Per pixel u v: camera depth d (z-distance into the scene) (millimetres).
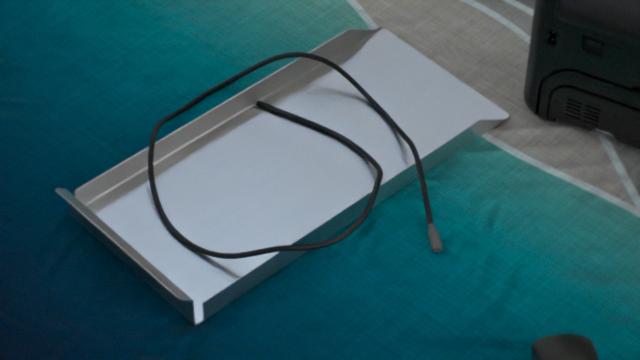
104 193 1503
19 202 1497
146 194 1504
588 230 1482
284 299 1422
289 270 1445
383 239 1472
